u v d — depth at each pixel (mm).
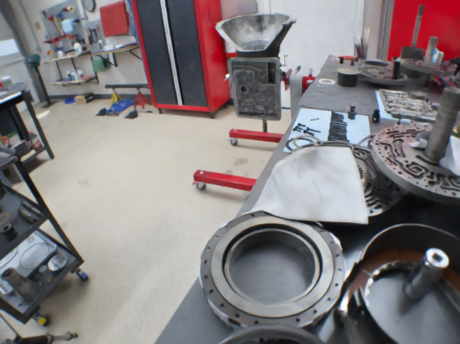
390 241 337
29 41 4373
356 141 658
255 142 2462
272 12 2422
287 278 364
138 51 3421
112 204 1904
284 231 397
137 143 2695
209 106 2890
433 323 268
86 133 3116
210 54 2613
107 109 3791
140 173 2217
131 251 1518
